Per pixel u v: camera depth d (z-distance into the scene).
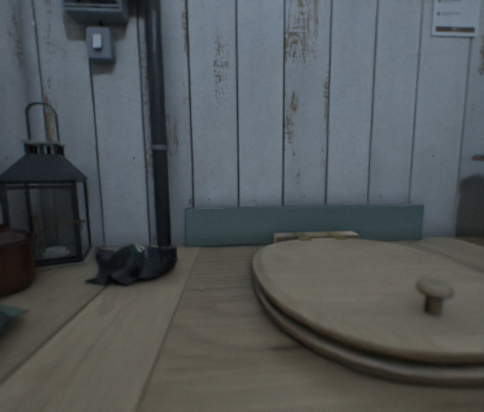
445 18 0.710
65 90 0.667
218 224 0.700
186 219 0.692
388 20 0.703
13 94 0.612
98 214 0.712
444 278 0.374
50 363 0.270
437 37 0.718
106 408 0.217
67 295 0.424
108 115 0.682
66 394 0.231
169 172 0.711
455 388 0.233
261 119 0.711
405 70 0.722
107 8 0.644
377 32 0.705
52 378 0.250
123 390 0.235
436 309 0.273
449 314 0.279
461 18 0.713
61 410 0.215
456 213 0.788
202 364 0.266
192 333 0.319
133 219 0.720
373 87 0.726
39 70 0.659
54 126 0.676
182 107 0.693
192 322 0.342
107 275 0.489
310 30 0.692
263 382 0.242
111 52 0.638
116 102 0.679
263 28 0.682
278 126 0.717
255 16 0.677
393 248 0.526
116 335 0.316
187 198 0.724
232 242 0.709
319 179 0.744
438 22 0.710
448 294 0.261
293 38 0.691
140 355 0.280
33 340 0.308
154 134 0.646
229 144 0.713
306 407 0.216
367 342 0.243
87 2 0.640
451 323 0.262
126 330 0.326
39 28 0.645
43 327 0.334
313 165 0.738
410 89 0.730
